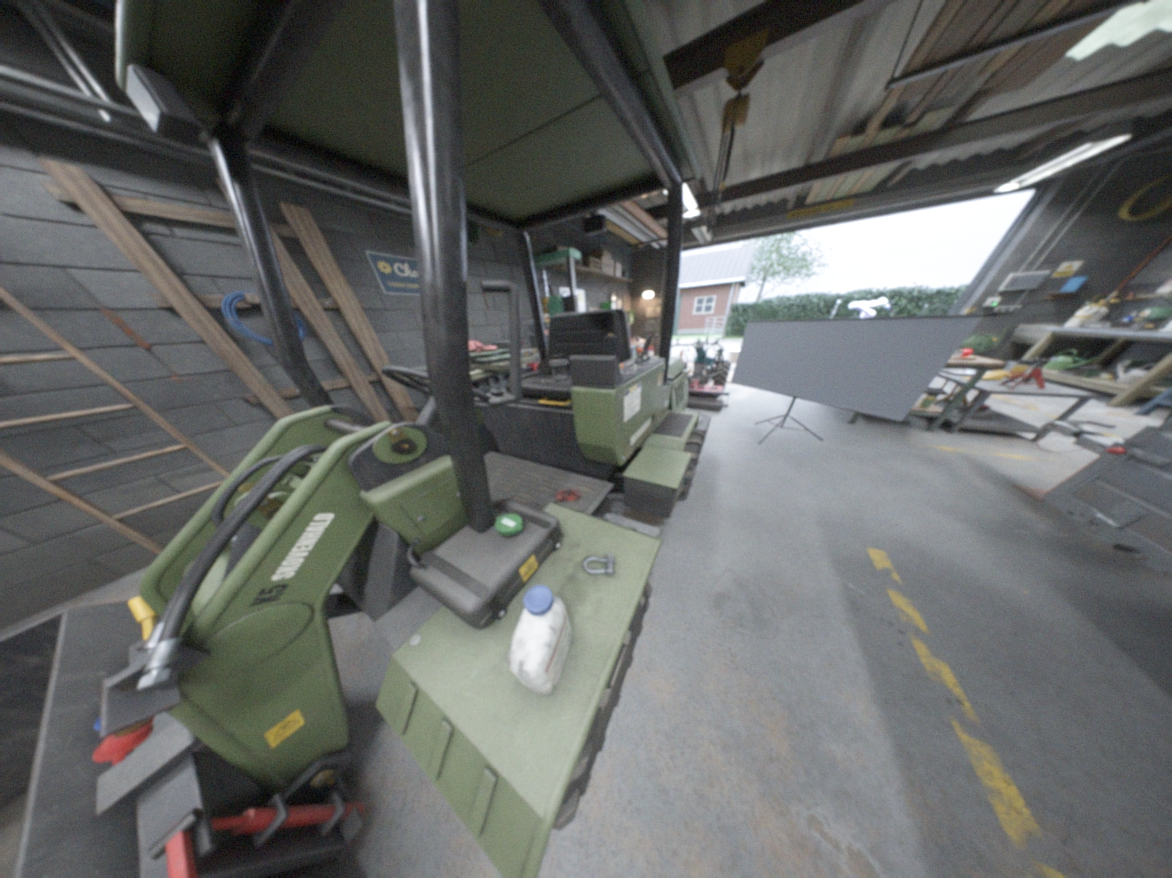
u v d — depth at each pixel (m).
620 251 5.073
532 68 0.529
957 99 2.272
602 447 0.919
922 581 1.081
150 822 0.373
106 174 1.092
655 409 1.275
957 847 0.553
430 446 0.595
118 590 1.278
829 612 0.993
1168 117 2.632
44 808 0.381
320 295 1.715
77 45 0.996
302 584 0.470
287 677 0.484
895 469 1.813
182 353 1.340
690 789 0.641
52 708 0.486
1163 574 0.681
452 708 0.408
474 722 0.392
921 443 2.121
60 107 0.963
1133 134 2.745
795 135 2.616
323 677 0.538
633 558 0.643
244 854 0.405
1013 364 3.731
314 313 1.679
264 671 0.453
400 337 2.175
